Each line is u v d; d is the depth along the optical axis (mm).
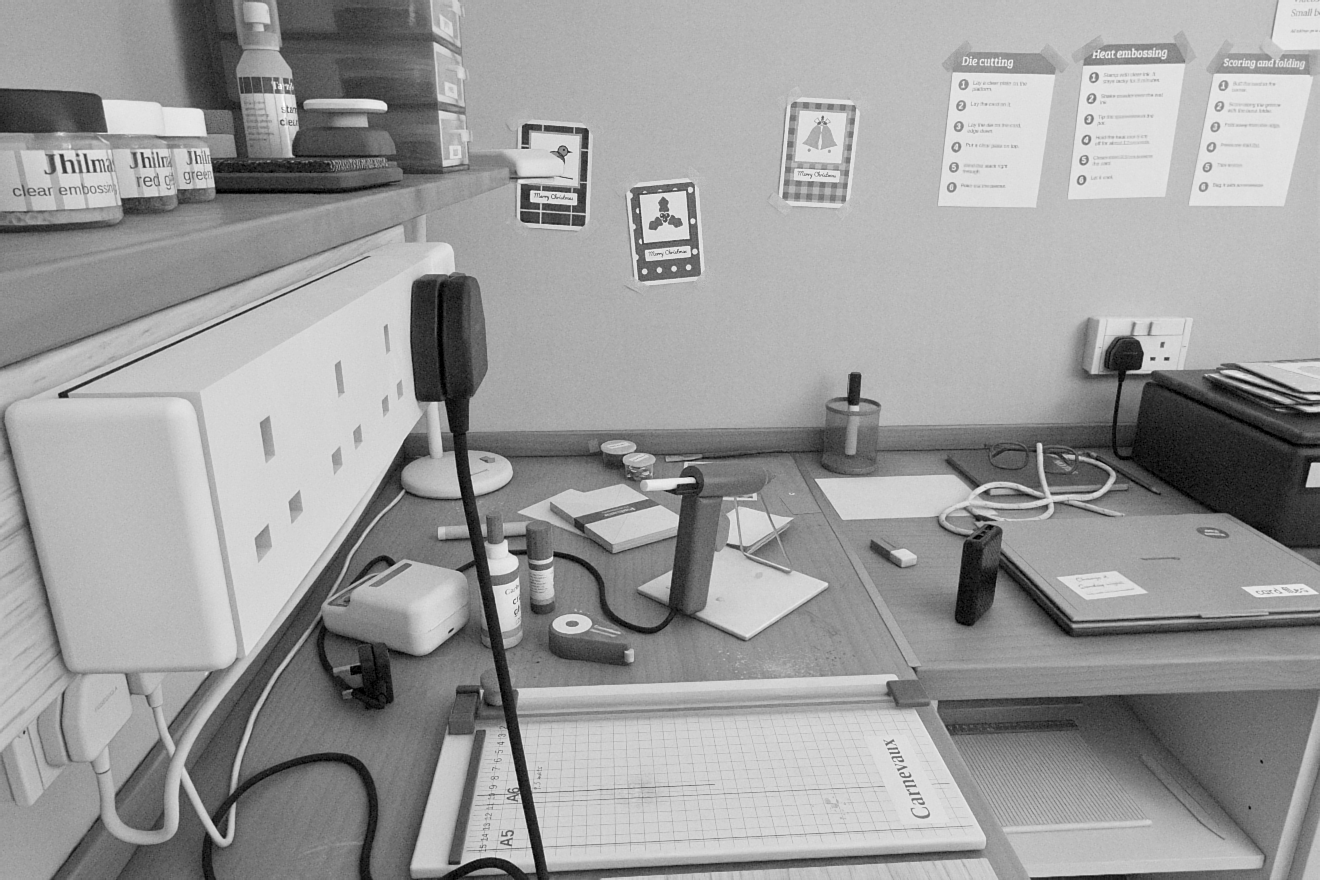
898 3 1213
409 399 355
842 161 1274
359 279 328
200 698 712
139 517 179
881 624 899
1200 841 1019
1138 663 835
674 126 1250
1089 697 1285
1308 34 1249
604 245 1298
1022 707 1260
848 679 782
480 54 1208
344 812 646
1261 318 1382
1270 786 991
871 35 1224
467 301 362
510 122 1235
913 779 658
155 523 179
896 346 1368
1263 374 1148
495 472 1255
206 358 207
